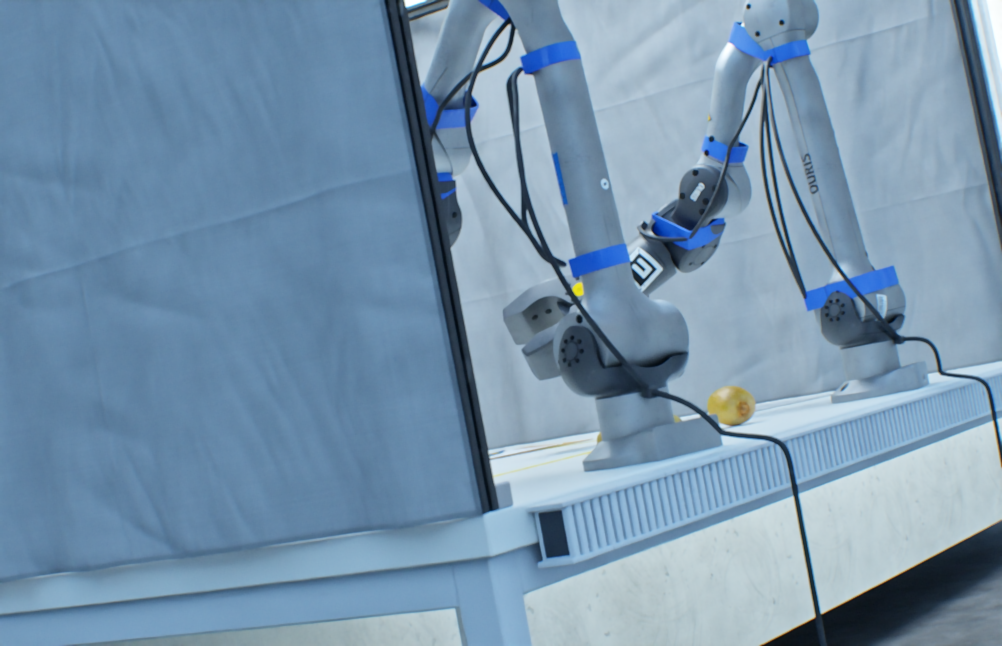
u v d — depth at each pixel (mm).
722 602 3755
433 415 1201
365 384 1216
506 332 2786
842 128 2453
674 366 1533
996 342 2343
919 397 1818
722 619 3743
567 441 2504
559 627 3239
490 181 1513
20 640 1478
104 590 1401
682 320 1547
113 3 1327
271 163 1263
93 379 1374
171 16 1304
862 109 2439
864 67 2435
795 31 1999
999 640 4230
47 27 1373
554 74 1535
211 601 1350
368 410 1216
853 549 4345
